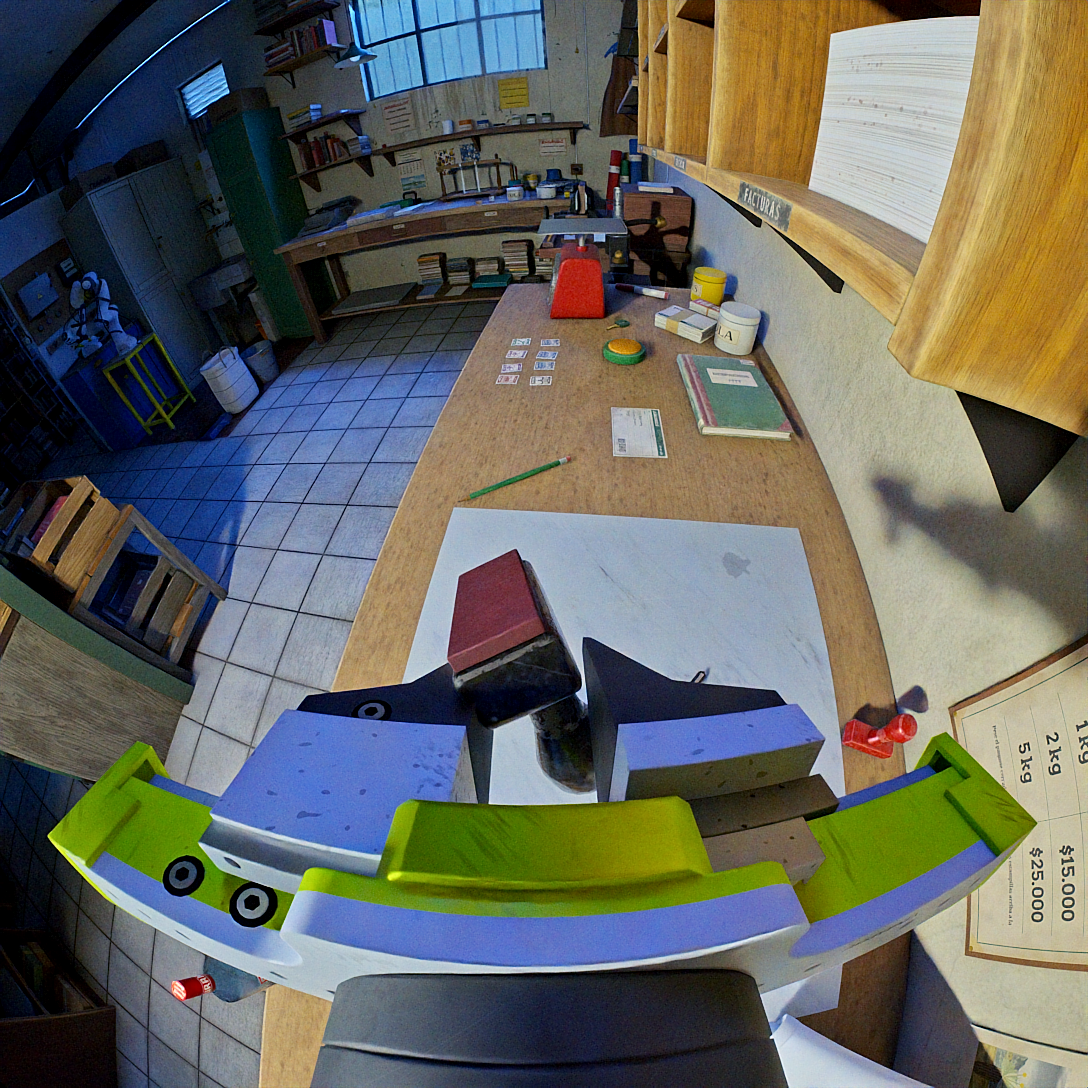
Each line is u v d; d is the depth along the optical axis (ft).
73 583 2.583
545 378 2.244
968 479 0.829
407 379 7.907
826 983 0.570
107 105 3.552
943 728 0.815
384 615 1.415
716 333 2.391
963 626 0.818
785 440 1.855
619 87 5.509
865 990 0.517
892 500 1.220
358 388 7.910
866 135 0.341
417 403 7.322
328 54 4.500
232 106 4.647
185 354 8.854
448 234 8.958
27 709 1.777
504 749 1.119
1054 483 0.514
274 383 8.647
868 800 0.185
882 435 1.272
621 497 1.681
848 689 1.123
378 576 1.517
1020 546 0.628
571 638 1.323
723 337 2.335
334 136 6.341
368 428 6.989
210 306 8.739
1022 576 0.615
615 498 1.680
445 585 1.470
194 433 7.824
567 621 1.360
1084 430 0.180
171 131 5.207
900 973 0.513
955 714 0.765
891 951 0.573
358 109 6.036
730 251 2.958
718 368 2.159
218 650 4.456
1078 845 0.239
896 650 1.125
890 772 0.930
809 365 1.848
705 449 1.834
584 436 1.923
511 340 2.571
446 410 2.127
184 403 8.983
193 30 2.933
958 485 0.874
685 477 1.731
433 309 10.179
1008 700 0.585
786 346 2.112
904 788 0.172
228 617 4.762
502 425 2.011
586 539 1.556
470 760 0.229
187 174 6.489
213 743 3.692
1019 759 0.497
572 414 2.032
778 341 2.220
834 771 0.969
